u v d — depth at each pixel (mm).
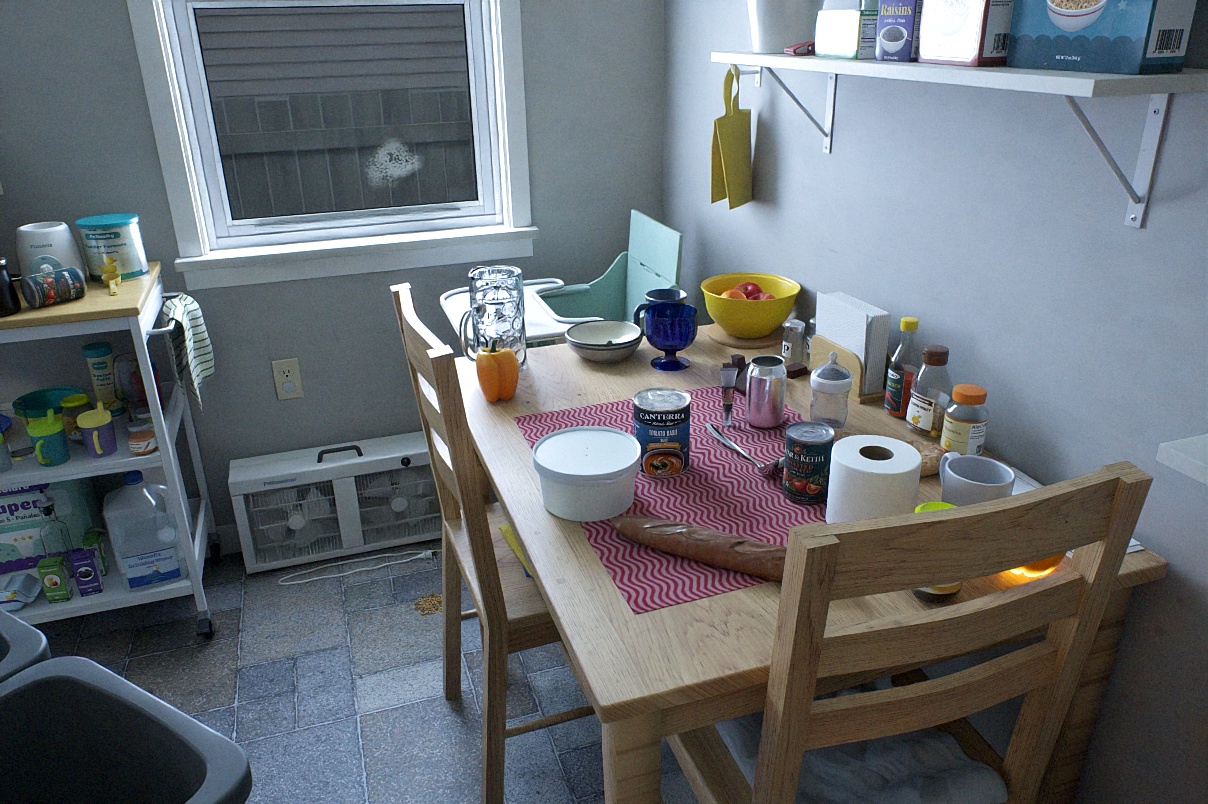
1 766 770
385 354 2504
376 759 1838
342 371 2482
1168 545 1148
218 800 655
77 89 2043
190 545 2090
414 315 1479
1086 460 1255
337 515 2471
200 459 2409
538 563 1154
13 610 2061
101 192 2134
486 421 1562
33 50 1990
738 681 960
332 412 2516
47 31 1986
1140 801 1250
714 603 1069
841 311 1610
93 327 1855
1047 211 1258
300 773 1808
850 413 1563
